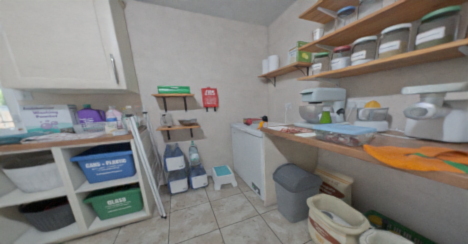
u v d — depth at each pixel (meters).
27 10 0.849
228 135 1.889
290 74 1.585
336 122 1.031
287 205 1.068
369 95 0.970
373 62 0.705
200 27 1.551
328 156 1.303
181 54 1.529
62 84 0.952
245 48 1.773
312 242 0.929
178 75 1.553
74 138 0.897
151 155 1.498
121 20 1.201
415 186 0.831
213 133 1.809
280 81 1.746
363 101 0.997
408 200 0.865
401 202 0.895
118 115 1.325
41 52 0.897
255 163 1.339
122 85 1.070
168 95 1.315
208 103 1.671
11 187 0.945
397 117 0.861
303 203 1.055
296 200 1.017
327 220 0.781
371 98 0.962
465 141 0.546
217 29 1.618
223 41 1.664
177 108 1.605
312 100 0.958
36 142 0.837
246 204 1.304
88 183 1.015
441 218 0.760
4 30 0.830
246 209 1.242
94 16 0.957
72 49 0.945
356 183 1.118
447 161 0.399
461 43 0.488
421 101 0.565
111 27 0.993
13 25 0.839
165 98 1.544
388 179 0.938
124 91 1.228
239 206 1.281
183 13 1.472
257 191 1.355
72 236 1.003
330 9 0.974
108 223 1.041
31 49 0.880
